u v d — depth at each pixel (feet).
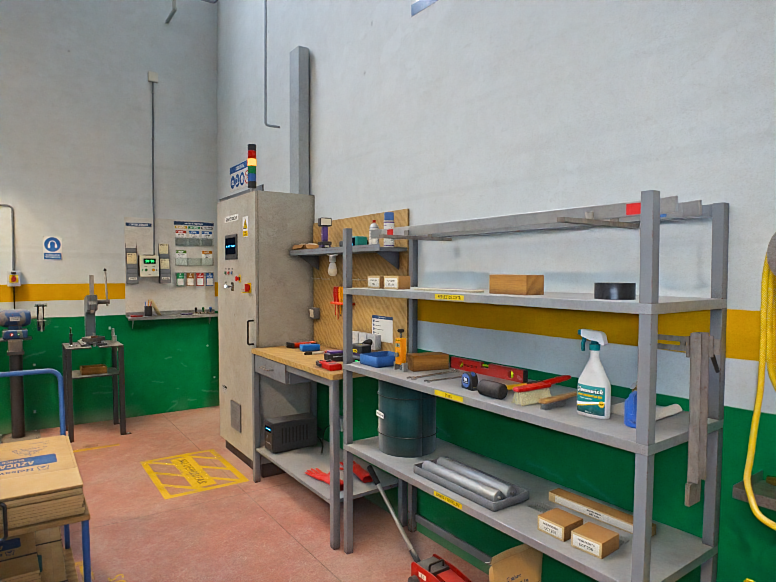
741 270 5.247
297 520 10.020
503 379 7.425
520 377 7.199
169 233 17.526
